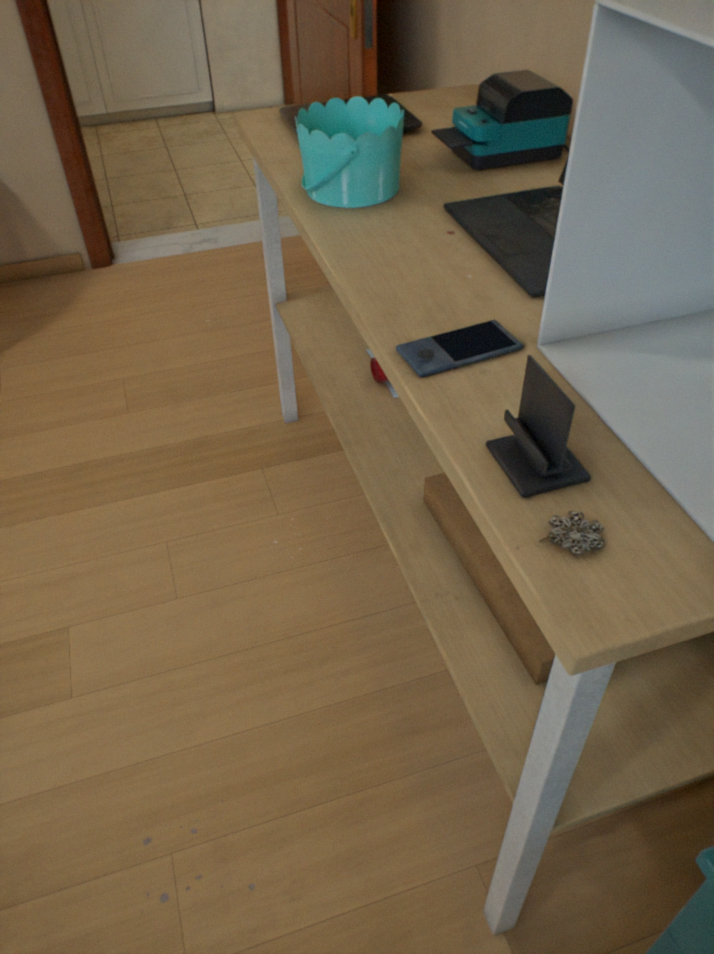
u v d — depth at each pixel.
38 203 2.734
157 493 2.007
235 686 1.575
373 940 1.226
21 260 2.847
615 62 0.740
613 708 1.083
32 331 2.614
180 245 3.079
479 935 1.229
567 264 0.884
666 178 0.848
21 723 1.522
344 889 1.283
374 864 1.312
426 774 1.429
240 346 2.521
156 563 1.827
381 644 1.645
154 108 4.229
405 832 1.351
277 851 1.331
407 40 2.237
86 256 2.914
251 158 3.773
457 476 0.797
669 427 0.831
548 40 1.552
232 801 1.398
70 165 2.672
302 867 1.311
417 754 1.458
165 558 1.838
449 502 1.312
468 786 1.410
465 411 0.868
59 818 1.380
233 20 4.027
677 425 0.833
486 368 0.930
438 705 1.534
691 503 0.744
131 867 1.316
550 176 1.369
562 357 0.934
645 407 0.858
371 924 1.244
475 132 1.347
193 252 3.031
